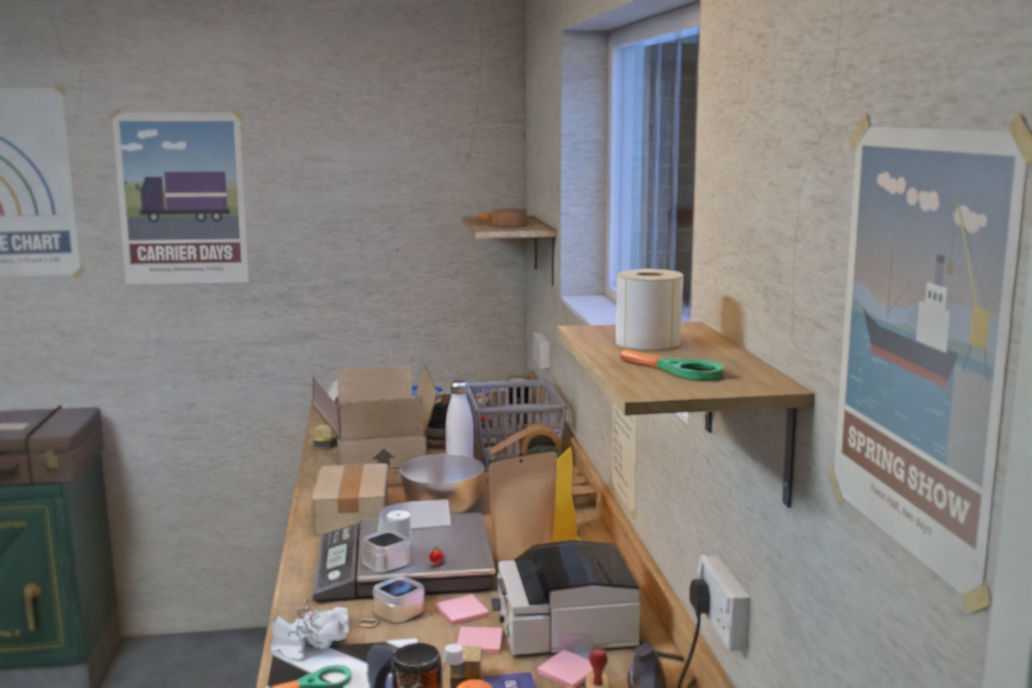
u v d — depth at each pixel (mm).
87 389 3431
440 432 2953
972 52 890
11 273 3313
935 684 989
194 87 3269
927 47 961
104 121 3252
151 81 3246
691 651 1604
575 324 2715
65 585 3140
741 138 1453
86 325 3385
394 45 3329
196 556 3615
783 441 1343
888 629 1079
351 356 3536
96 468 3408
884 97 1045
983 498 897
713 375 1297
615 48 2725
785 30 1286
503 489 2082
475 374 3614
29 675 3198
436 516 2220
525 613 1764
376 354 3547
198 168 3324
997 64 855
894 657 1068
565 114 2803
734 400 1225
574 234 2881
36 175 3258
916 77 983
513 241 3529
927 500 990
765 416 1403
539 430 2625
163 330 3425
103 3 3176
